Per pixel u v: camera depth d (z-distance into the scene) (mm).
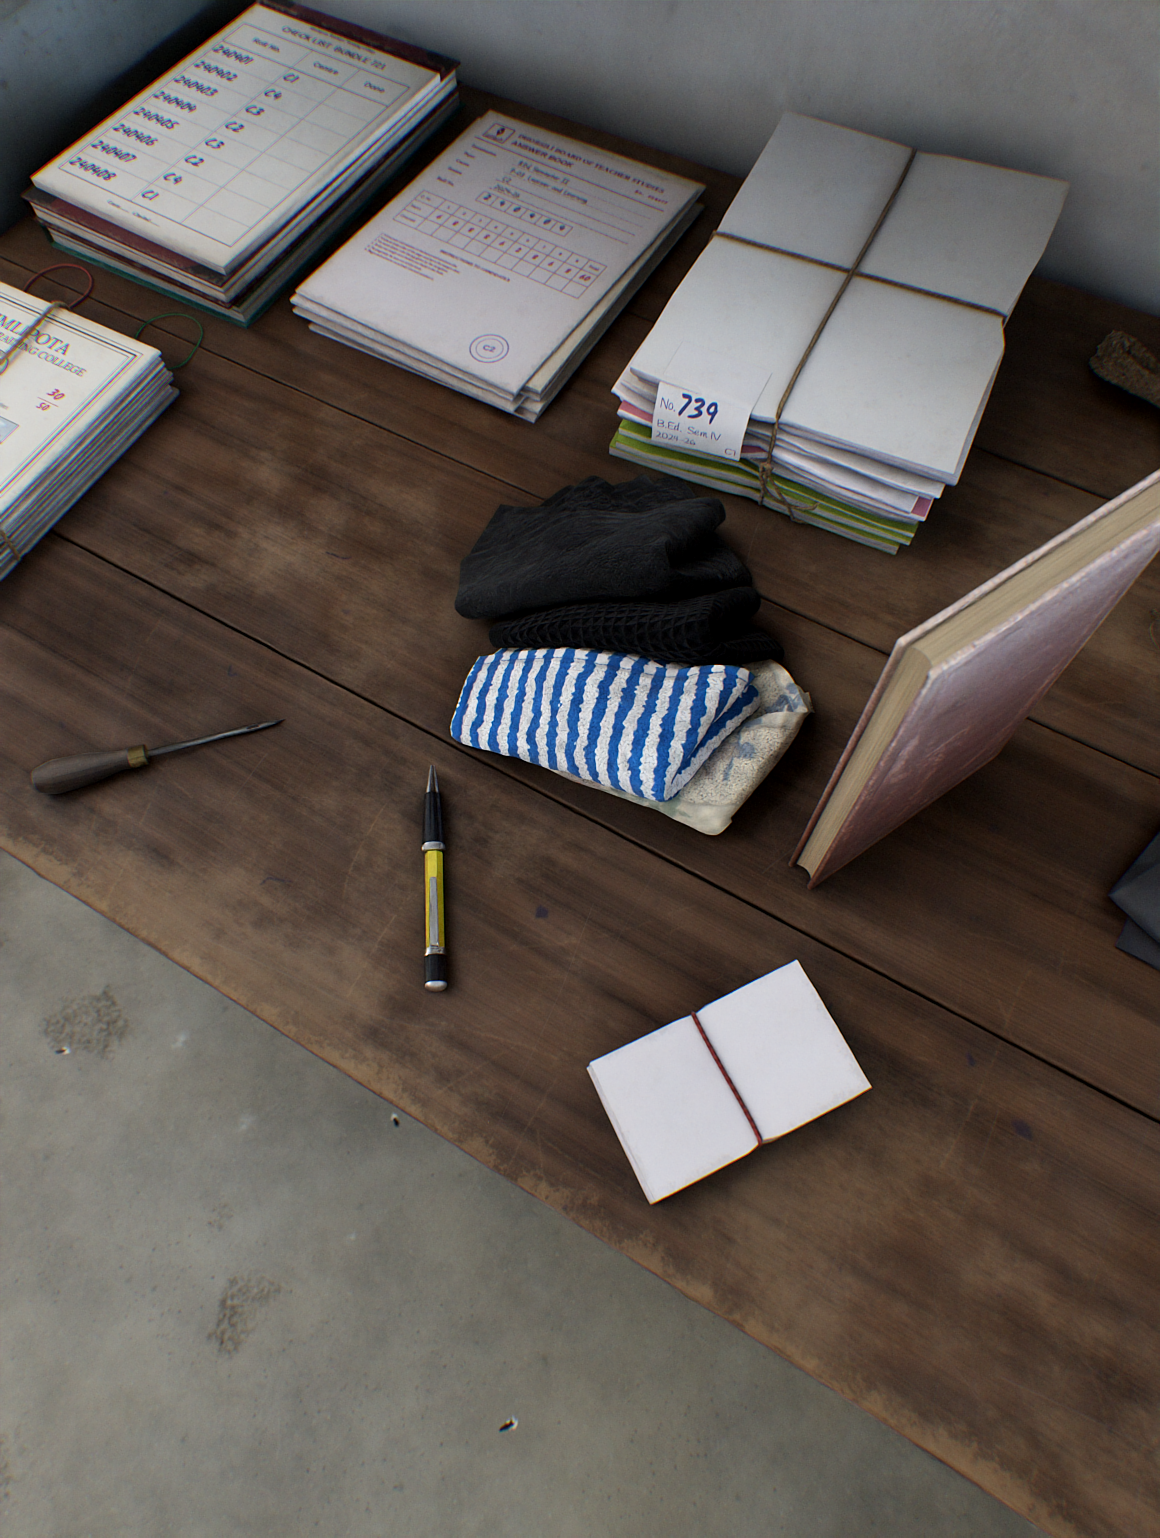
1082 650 662
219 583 705
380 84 874
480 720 628
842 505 693
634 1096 520
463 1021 566
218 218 800
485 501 730
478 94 949
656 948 582
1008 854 601
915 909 588
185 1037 1323
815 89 816
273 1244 1211
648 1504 1089
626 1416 1124
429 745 644
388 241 824
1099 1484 466
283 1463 1114
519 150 873
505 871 605
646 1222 518
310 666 673
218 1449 1121
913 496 652
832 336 678
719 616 596
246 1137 1266
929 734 456
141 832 622
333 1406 1136
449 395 778
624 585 612
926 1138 533
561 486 735
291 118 855
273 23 918
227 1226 1221
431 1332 1165
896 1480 1093
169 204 809
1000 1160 527
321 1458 1115
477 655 673
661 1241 514
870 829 558
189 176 824
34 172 877
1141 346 749
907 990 568
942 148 801
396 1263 1198
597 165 861
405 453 753
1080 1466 469
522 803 624
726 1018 539
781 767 630
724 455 677
